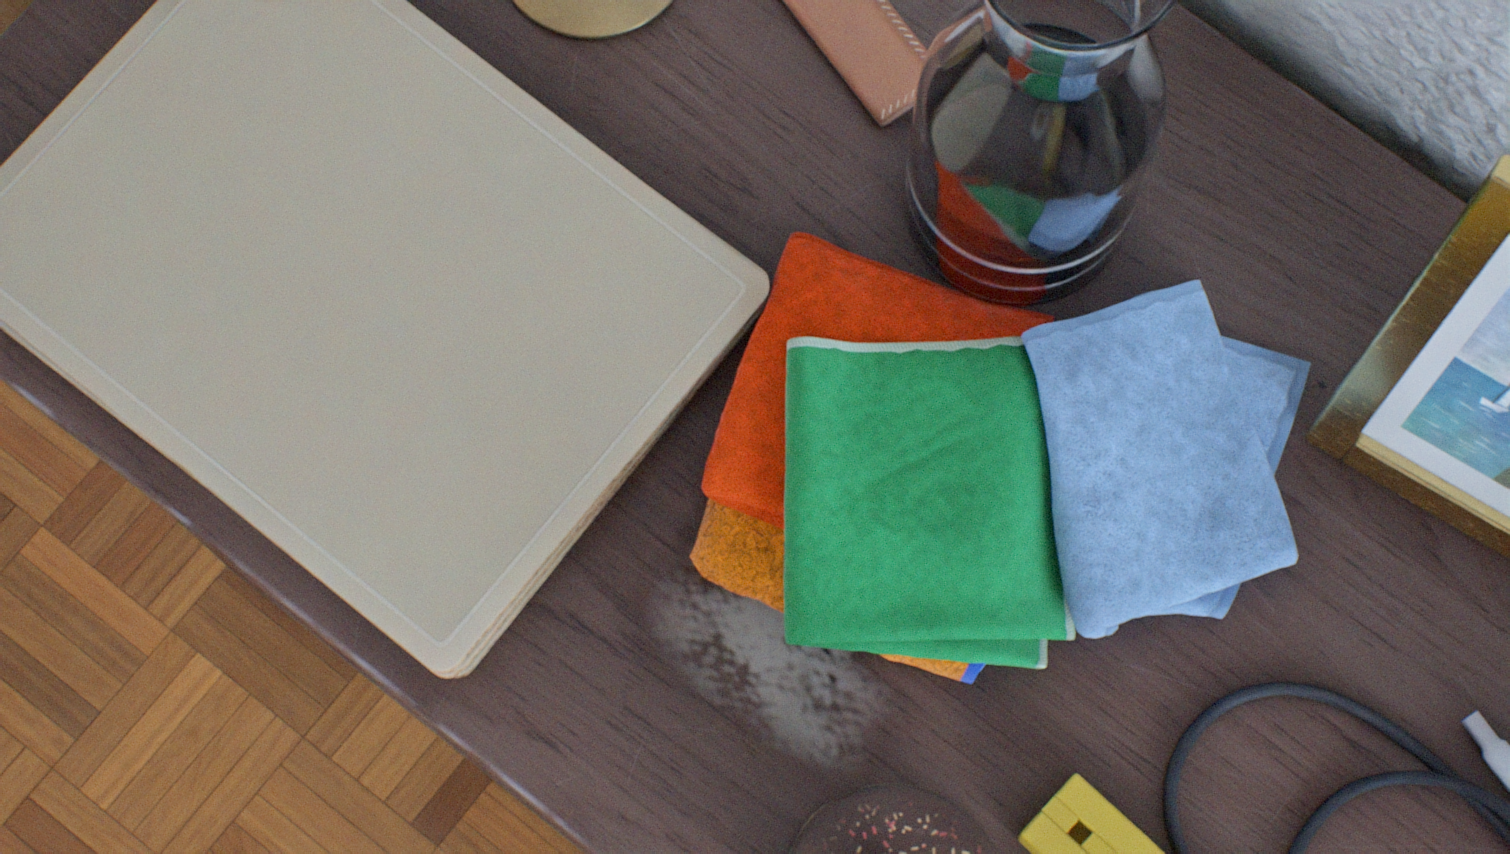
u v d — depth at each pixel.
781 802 1.016
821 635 1.010
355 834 1.828
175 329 1.044
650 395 1.036
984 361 1.034
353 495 1.026
